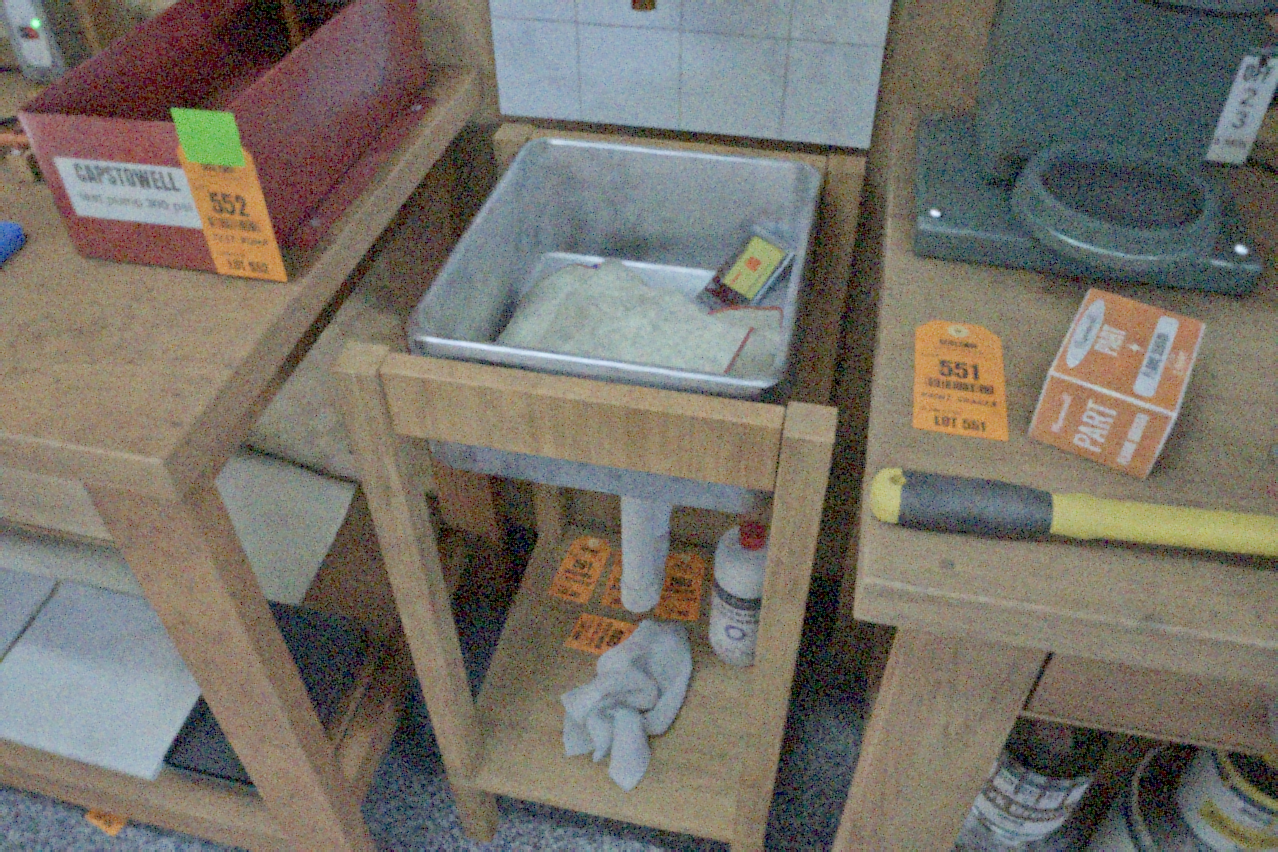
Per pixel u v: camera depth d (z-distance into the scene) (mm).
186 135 691
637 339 896
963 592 544
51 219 850
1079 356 607
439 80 1043
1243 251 732
